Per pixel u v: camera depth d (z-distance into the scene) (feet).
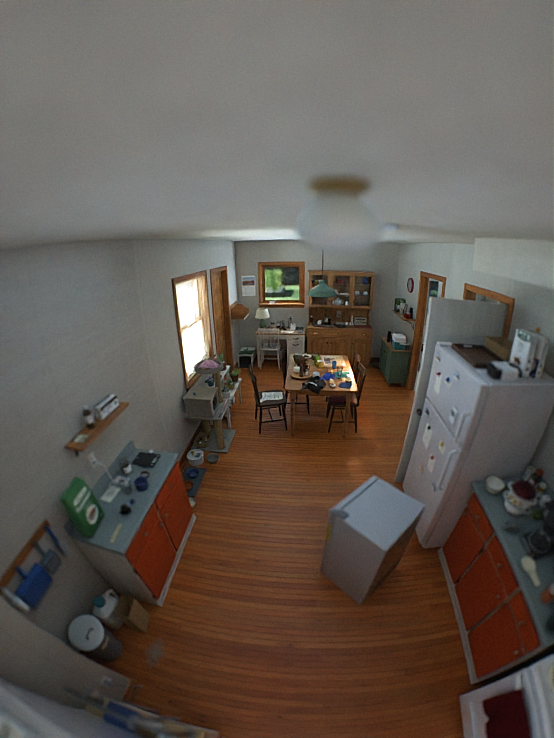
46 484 4.301
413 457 8.356
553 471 4.697
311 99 0.816
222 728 2.805
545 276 3.787
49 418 4.580
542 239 3.554
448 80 0.533
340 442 12.221
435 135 0.994
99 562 4.958
